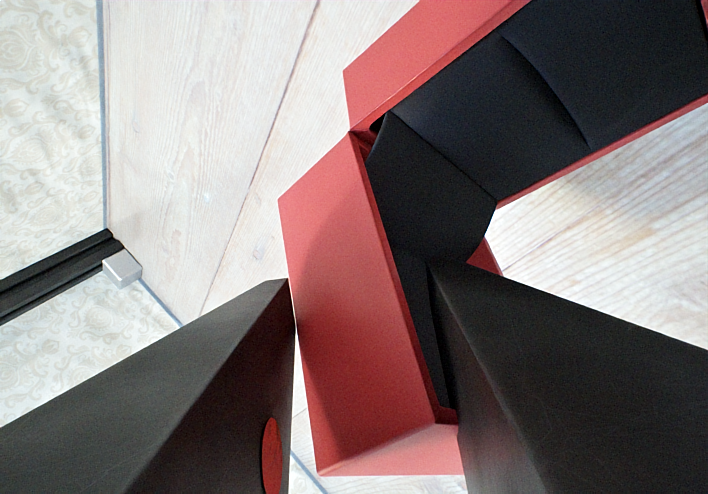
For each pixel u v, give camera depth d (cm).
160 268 49.7
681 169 15.7
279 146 27.6
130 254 52.9
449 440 8.3
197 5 26.0
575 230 18.9
